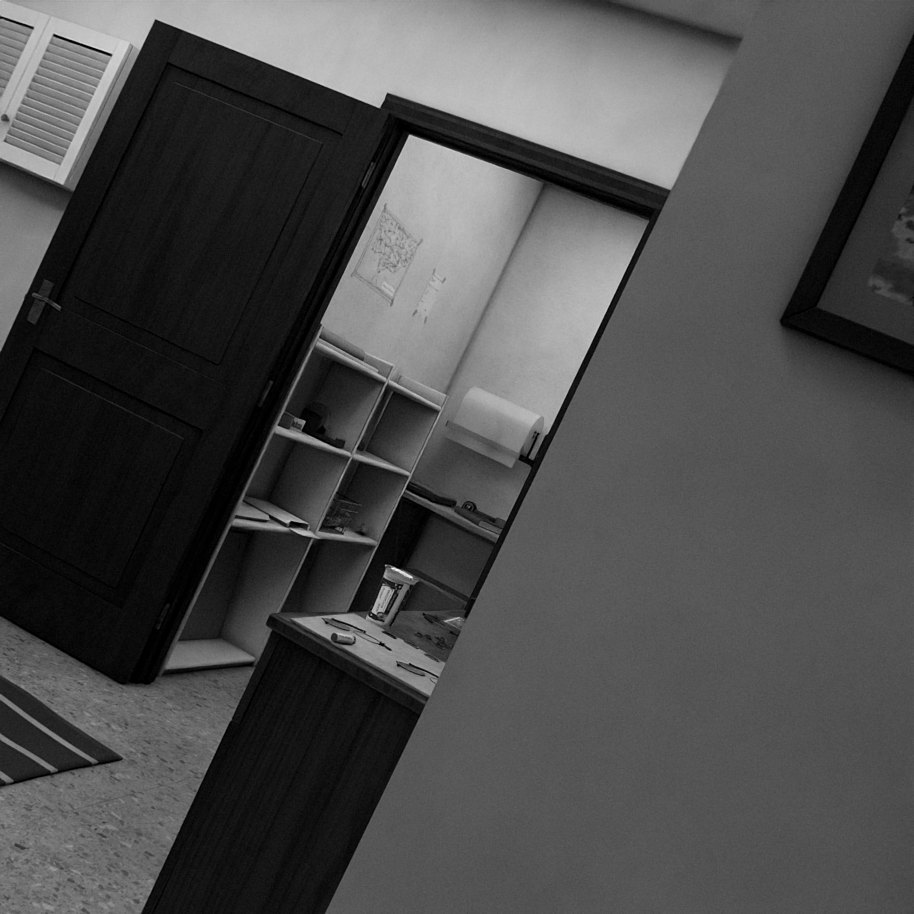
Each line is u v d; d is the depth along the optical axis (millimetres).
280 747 1671
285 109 3341
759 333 904
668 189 3030
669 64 3087
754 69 930
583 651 922
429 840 947
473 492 5347
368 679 1624
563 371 5267
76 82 3626
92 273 3436
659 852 882
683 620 897
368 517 4827
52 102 3655
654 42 3109
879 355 855
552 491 947
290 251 3319
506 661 943
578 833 905
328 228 3301
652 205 3043
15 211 3825
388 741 1615
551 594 936
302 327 3391
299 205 3330
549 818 914
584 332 5255
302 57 3499
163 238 3398
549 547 942
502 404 5136
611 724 907
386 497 4809
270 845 1658
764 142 920
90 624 3385
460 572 5322
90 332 3424
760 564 882
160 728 3165
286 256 3320
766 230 911
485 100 3265
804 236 900
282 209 3333
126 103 3436
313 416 4085
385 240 4229
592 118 3145
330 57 3464
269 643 1700
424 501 4812
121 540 3382
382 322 4513
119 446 3395
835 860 837
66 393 3434
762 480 889
